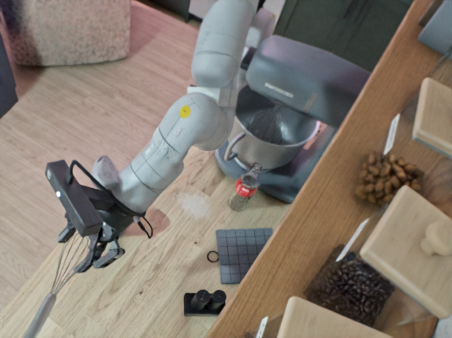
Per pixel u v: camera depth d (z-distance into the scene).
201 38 0.519
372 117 0.511
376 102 0.521
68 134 2.222
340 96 0.720
